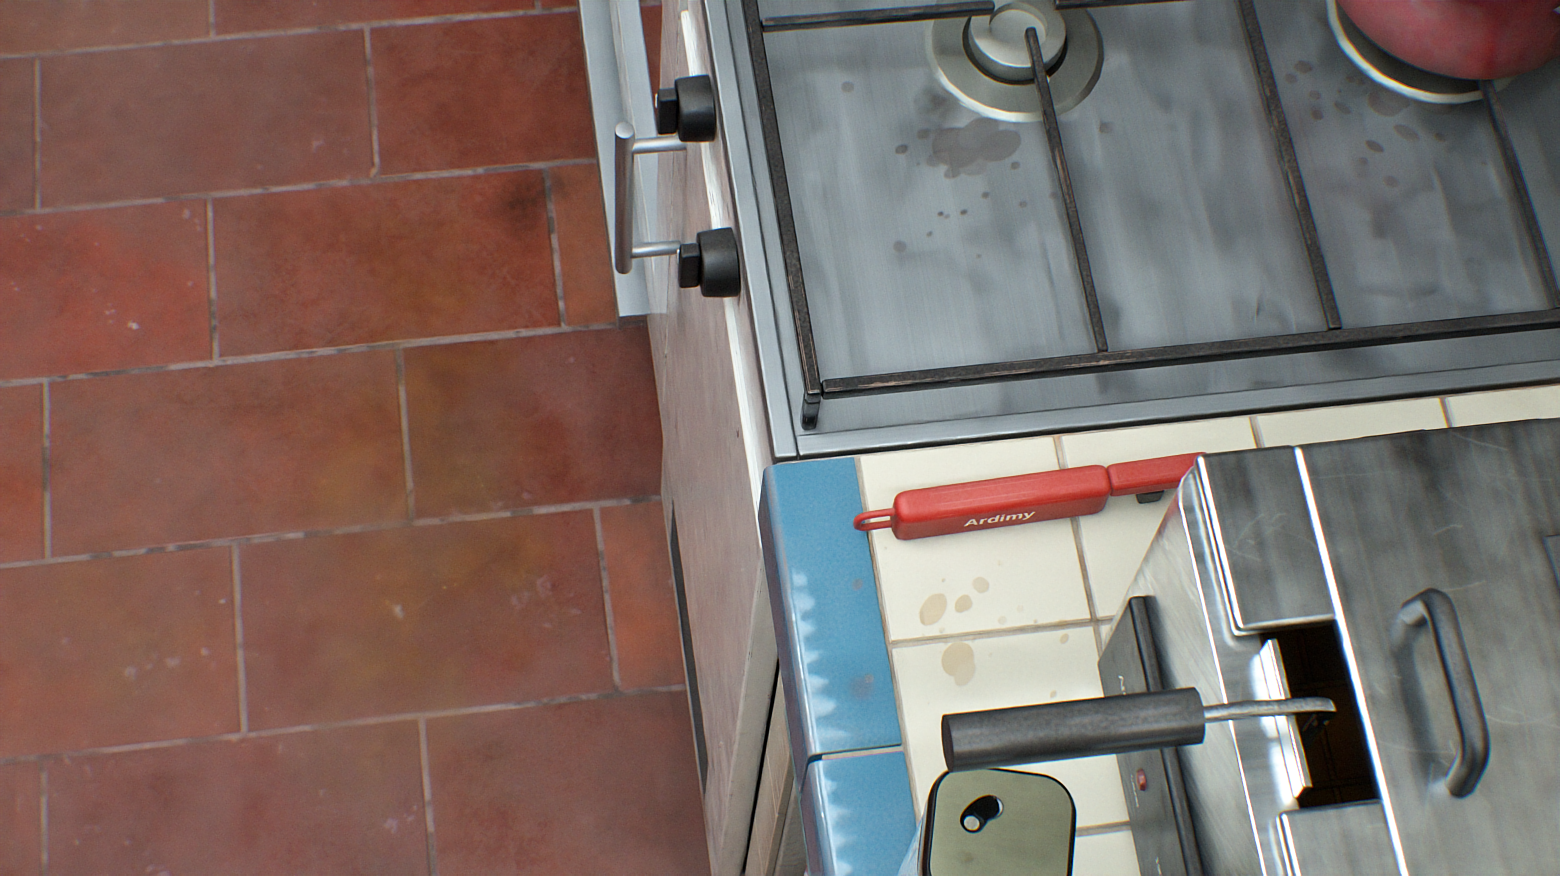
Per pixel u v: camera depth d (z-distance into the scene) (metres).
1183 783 1.007
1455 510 0.970
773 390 1.218
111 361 2.156
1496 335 1.269
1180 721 0.898
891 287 1.257
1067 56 1.323
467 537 2.105
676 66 1.527
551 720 2.037
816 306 1.249
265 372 2.161
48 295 2.180
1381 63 1.337
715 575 1.613
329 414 2.147
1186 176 1.299
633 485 2.137
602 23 2.115
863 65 1.316
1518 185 1.263
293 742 2.014
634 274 2.007
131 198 2.230
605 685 2.054
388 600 2.074
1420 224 1.296
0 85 2.274
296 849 1.974
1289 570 0.954
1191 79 1.327
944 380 1.189
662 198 1.741
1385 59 1.338
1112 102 1.317
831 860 1.096
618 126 1.491
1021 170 1.294
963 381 1.192
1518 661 0.943
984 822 0.973
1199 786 0.985
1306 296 1.271
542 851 1.987
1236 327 1.260
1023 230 1.277
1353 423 1.212
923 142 1.297
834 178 1.283
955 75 1.313
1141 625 1.037
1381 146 1.317
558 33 2.341
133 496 2.100
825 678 1.134
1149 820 1.043
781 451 1.203
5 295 2.177
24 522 2.083
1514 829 0.913
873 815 1.106
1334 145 1.315
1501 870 0.905
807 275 1.256
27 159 2.241
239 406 2.145
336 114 2.284
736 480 1.405
